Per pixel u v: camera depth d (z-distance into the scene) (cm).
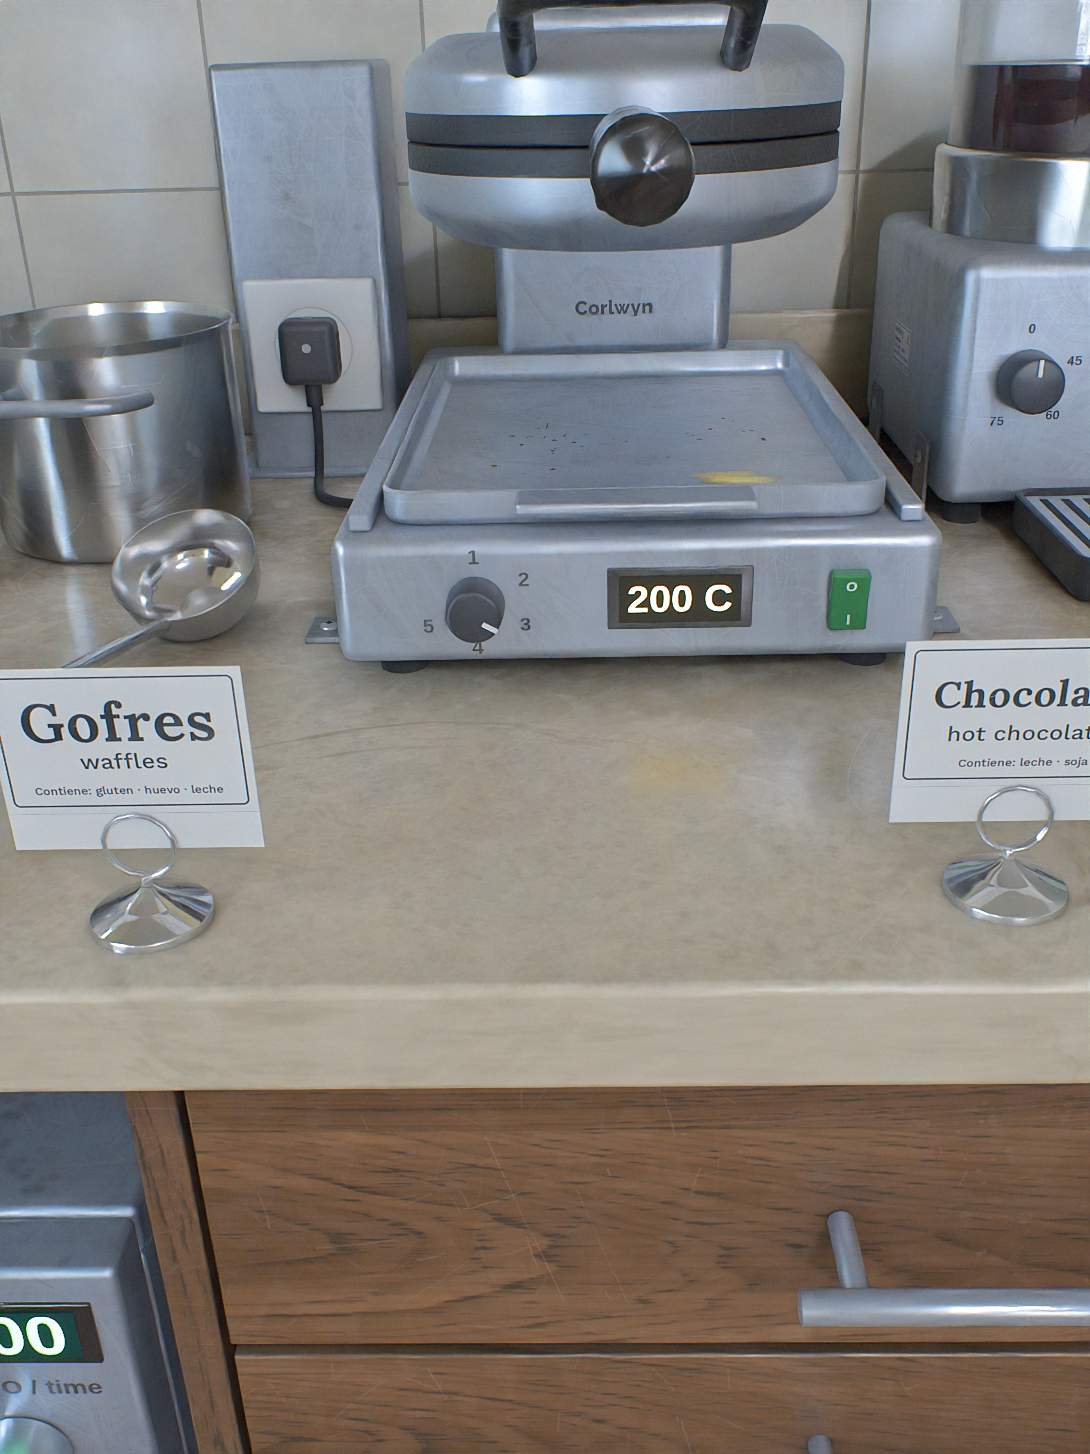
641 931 43.5
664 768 53.3
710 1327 51.5
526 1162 48.0
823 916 44.0
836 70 61.5
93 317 84.0
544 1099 46.8
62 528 75.5
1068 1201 48.4
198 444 76.3
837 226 97.6
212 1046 42.2
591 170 45.9
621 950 42.6
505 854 47.9
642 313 86.9
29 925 44.7
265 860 48.0
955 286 73.5
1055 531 70.2
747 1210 48.9
